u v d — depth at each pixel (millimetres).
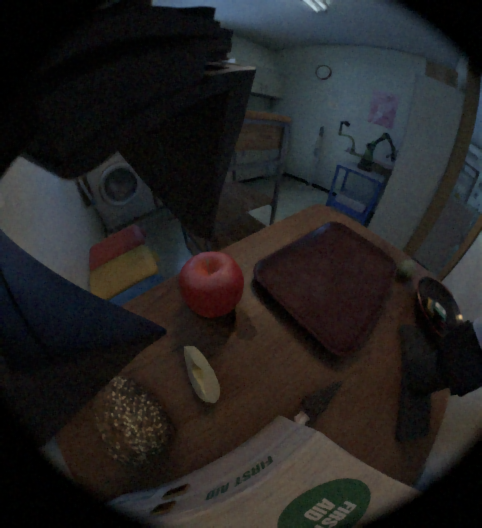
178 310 231
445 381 81
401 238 1252
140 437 77
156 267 645
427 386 101
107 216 1277
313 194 2389
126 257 652
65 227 468
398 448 69
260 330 220
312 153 2349
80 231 658
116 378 127
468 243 270
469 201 1907
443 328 185
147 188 1460
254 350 199
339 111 1657
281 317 237
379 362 176
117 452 55
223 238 1066
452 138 491
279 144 779
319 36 886
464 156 461
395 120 1191
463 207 726
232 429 123
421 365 129
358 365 178
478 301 157
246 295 261
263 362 187
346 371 174
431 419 79
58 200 427
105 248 682
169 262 1222
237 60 1252
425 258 1233
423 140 709
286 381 169
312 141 2233
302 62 1464
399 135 1264
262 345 204
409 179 974
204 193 64
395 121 1199
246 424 129
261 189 2344
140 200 1473
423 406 98
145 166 58
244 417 135
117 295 512
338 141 1937
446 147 574
